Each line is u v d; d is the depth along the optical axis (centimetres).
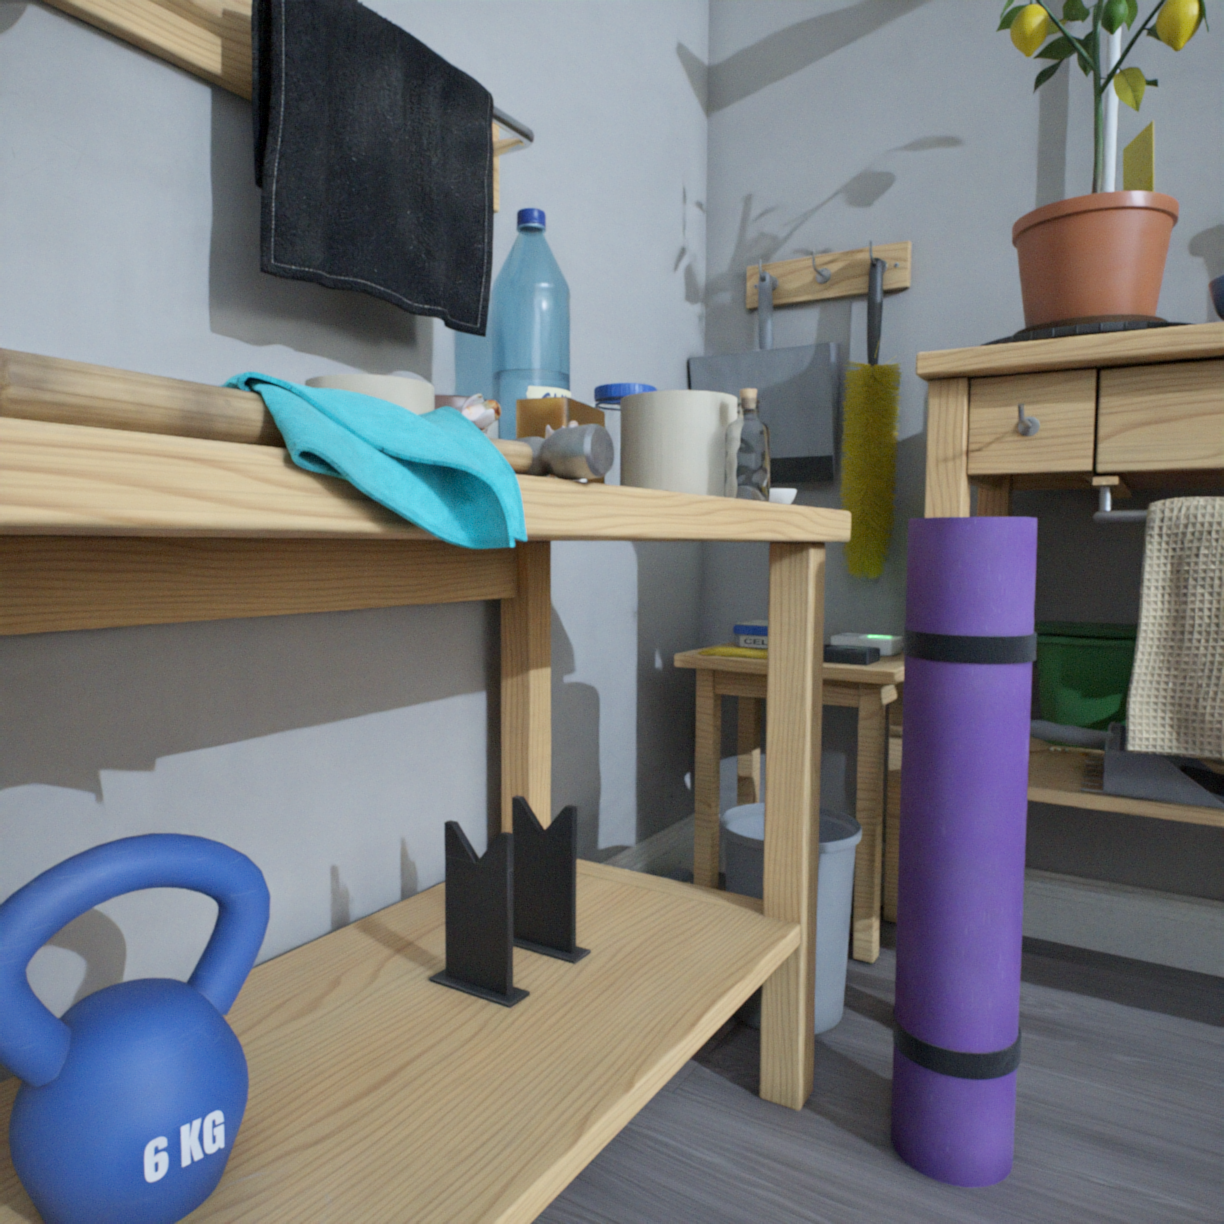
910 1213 81.2
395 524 40.3
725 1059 105.3
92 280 72.2
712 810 141.0
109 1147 48.6
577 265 128.8
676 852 159.0
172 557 72.9
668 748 158.1
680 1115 94.9
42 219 68.9
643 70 141.7
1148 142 107.6
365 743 98.6
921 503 145.3
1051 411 99.5
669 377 152.9
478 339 111.5
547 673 113.7
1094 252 103.7
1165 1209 81.9
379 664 99.9
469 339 110.1
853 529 144.0
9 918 48.3
